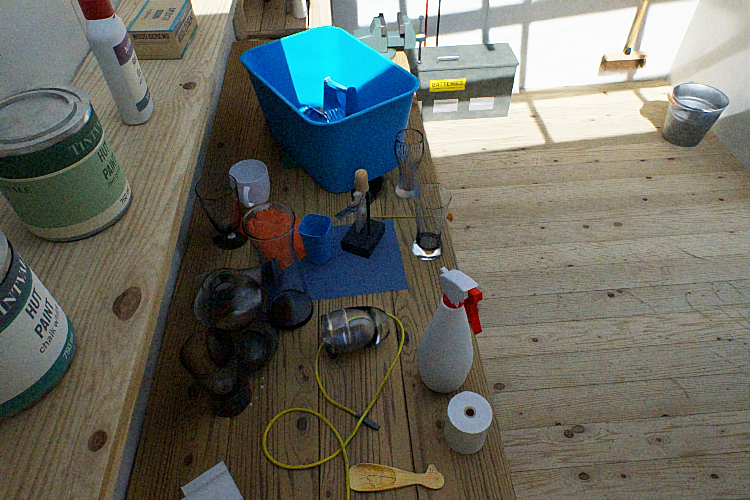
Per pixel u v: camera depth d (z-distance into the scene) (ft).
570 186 8.731
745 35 8.761
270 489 2.685
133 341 1.447
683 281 7.303
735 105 9.095
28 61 2.129
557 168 9.064
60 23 2.395
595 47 10.354
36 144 1.454
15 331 1.191
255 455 2.807
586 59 10.528
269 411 2.977
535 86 10.887
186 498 2.450
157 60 2.558
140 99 2.117
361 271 3.675
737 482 5.461
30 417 1.299
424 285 3.583
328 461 2.778
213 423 2.935
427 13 9.506
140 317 1.502
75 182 1.586
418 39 5.718
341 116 4.987
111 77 2.006
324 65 4.834
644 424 5.908
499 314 6.982
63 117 1.534
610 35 10.194
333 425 2.914
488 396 3.014
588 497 5.389
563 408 6.058
